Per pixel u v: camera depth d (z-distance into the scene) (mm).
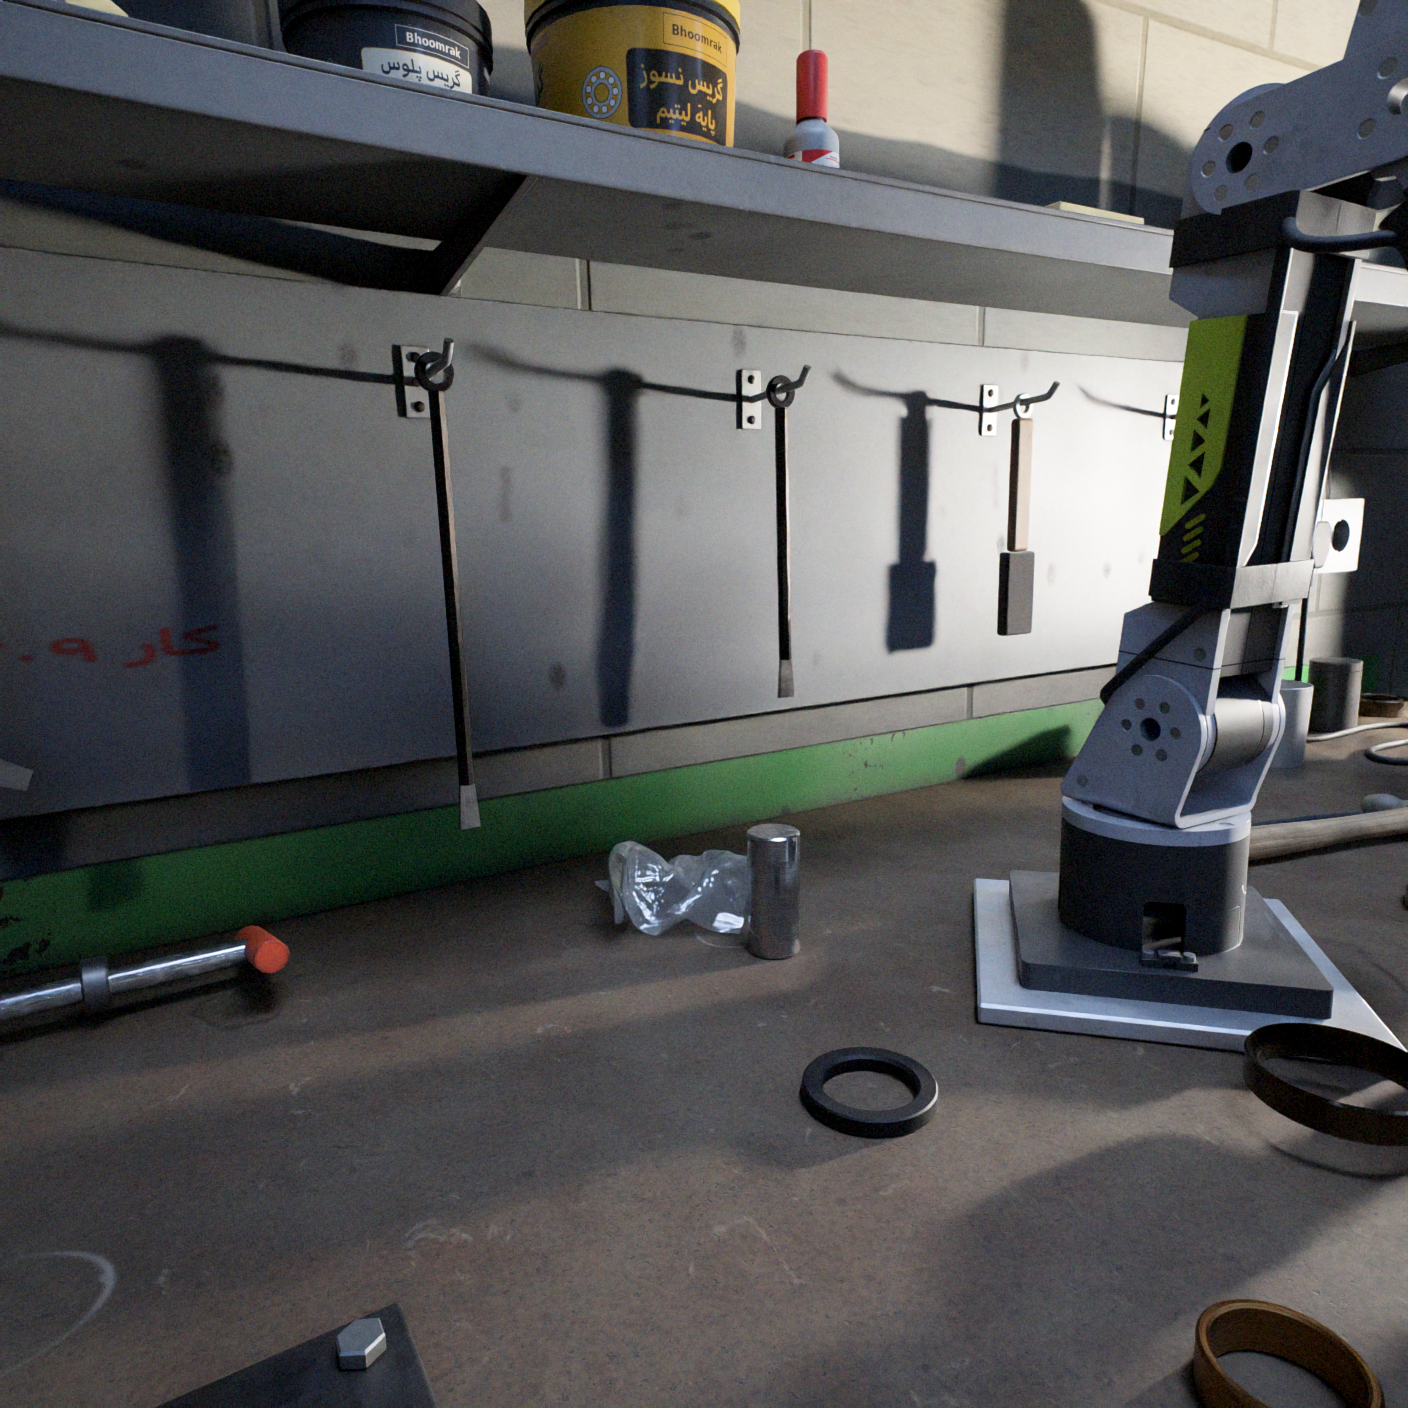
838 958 587
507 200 535
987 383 895
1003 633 891
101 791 587
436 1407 285
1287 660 1260
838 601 845
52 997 518
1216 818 524
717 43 553
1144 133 991
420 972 584
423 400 645
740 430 771
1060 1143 412
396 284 658
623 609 742
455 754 692
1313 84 416
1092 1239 359
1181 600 486
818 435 809
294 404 609
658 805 805
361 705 655
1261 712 510
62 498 558
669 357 732
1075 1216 370
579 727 738
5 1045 518
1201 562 480
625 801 789
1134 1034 488
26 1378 316
